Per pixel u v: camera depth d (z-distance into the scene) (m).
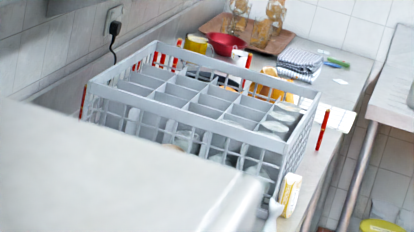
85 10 2.478
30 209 0.719
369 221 3.796
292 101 2.779
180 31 3.463
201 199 0.813
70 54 2.468
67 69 2.480
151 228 0.740
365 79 3.701
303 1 4.017
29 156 0.805
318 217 4.131
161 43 2.704
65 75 2.479
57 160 0.812
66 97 2.489
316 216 4.135
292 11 4.038
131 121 2.257
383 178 4.180
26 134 0.846
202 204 0.805
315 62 3.445
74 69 2.532
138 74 2.535
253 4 4.061
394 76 3.861
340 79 3.598
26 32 2.152
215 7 3.917
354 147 4.164
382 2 3.955
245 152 2.226
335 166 4.156
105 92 2.246
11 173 0.767
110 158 0.844
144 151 0.879
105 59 2.710
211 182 0.852
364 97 4.089
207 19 3.838
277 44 3.839
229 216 0.796
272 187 2.353
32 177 0.769
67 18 2.371
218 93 2.608
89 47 2.595
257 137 2.207
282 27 4.067
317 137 2.918
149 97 2.400
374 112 3.372
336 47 4.048
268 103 2.589
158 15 3.172
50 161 0.806
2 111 0.880
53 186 0.764
